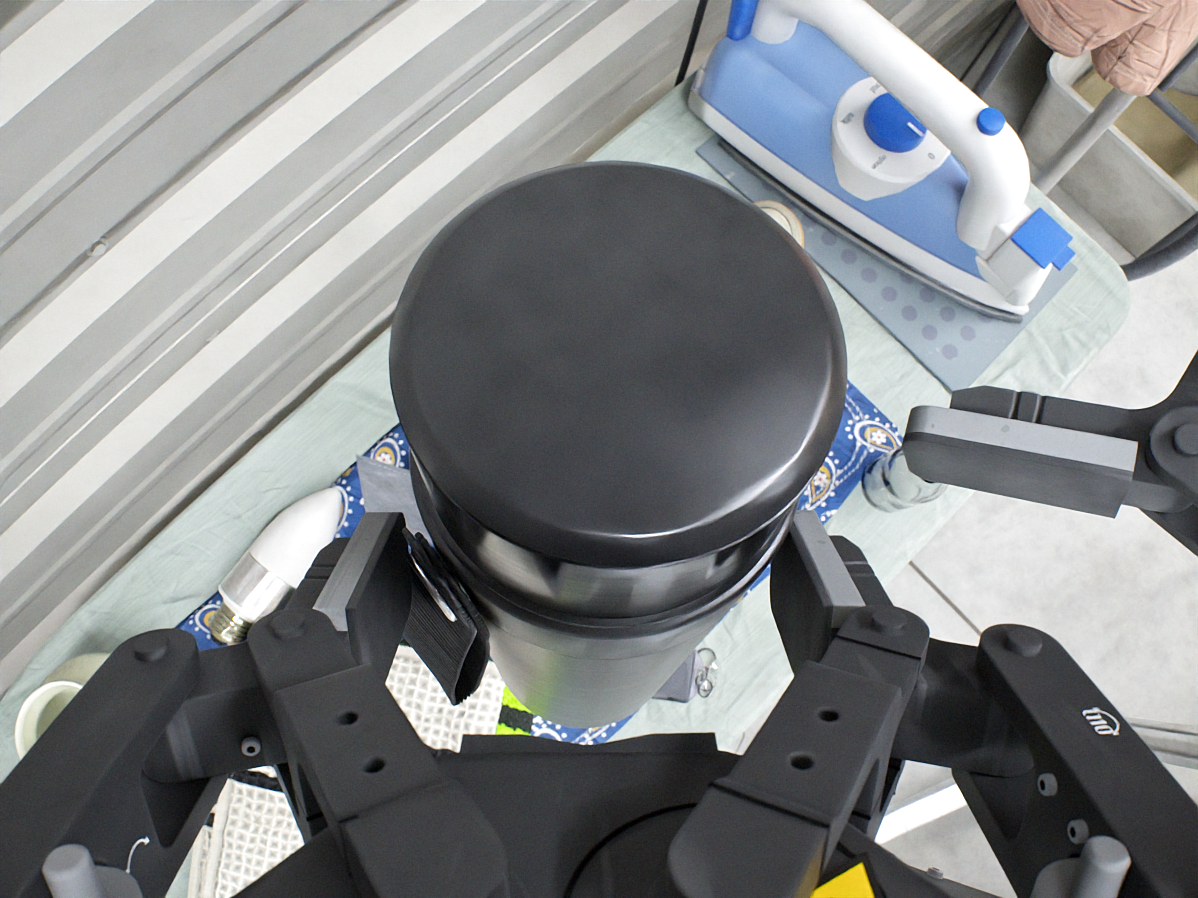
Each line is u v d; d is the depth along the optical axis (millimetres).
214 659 122
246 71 432
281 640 119
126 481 641
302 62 457
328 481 601
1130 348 1520
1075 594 1421
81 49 350
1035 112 1498
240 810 524
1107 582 1425
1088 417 138
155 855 102
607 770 97
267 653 116
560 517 108
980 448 140
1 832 82
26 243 403
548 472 110
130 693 106
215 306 566
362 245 655
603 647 147
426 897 70
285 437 608
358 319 730
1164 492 132
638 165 130
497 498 108
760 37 582
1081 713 103
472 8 529
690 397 115
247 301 590
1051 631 1408
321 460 604
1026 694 108
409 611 168
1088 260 636
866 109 567
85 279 477
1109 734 99
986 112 494
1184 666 1391
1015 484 148
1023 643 116
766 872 73
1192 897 76
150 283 499
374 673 104
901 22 1230
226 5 389
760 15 564
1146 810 87
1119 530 1445
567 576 115
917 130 555
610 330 118
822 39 586
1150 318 1533
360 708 98
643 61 745
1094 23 547
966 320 621
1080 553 1437
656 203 127
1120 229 1534
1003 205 522
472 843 76
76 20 345
